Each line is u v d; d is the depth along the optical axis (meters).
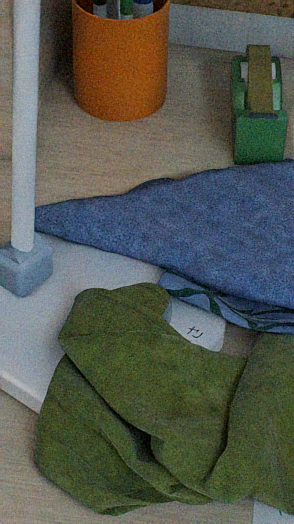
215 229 0.944
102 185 1.025
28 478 0.811
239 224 0.950
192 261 0.912
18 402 0.857
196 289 0.891
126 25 1.021
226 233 0.942
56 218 0.923
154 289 0.871
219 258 0.917
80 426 0.810
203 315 0.889
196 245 0.920
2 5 0.944
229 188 0.974
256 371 0.842
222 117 1.095
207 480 0.766
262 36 1.151
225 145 1.066
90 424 0.809
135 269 0.922
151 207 0.944
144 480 0.794
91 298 0.858
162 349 0.828
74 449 0.804
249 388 0.826
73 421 0.810
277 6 1.123
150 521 0.789
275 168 1.006
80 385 0.815
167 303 0.871
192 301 0.883
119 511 0.790
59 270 0.919
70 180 1.028
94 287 0.907
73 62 1.086
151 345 0.827
